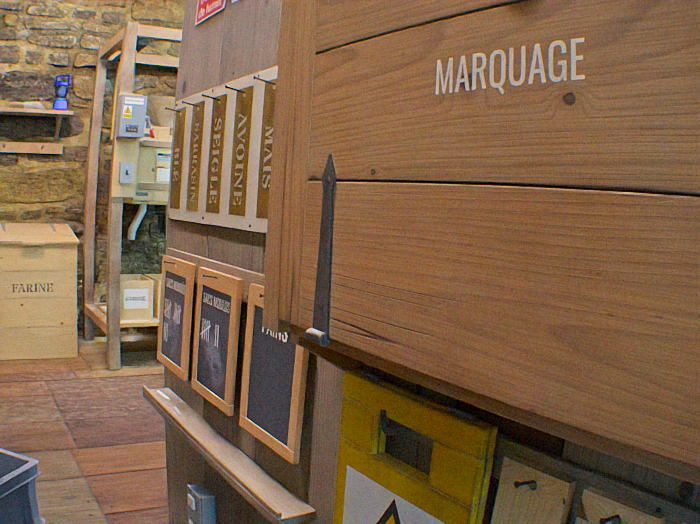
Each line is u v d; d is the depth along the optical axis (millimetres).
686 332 338
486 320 484
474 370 495
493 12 465
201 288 1307
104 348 3953
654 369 357
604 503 512
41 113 3678
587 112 398
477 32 481
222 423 1294
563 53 411
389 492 749
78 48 3914
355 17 624
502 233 469
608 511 507
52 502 1831
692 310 334
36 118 3811
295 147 727
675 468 354
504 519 614
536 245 441
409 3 551
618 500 504
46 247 3479
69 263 3574
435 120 529
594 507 520
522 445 619
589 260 402
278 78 765
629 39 363
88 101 4028
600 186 393
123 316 3565
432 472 685
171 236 1546
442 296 526
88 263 4060
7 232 3489
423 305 547
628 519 487
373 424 779
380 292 597
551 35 418
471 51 488
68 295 3591
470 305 499
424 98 540
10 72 3657
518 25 444
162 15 4208
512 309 461
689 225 336
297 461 976
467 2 488
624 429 374
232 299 1173
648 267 362
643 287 365
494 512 627
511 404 461
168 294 1492
